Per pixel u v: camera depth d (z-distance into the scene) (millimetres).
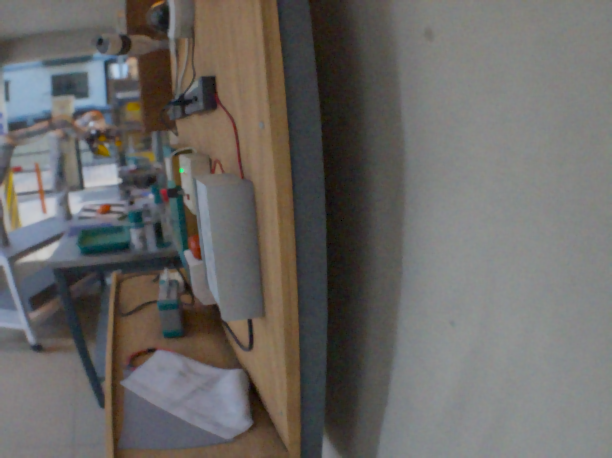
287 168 430
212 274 591
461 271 367
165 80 1398
